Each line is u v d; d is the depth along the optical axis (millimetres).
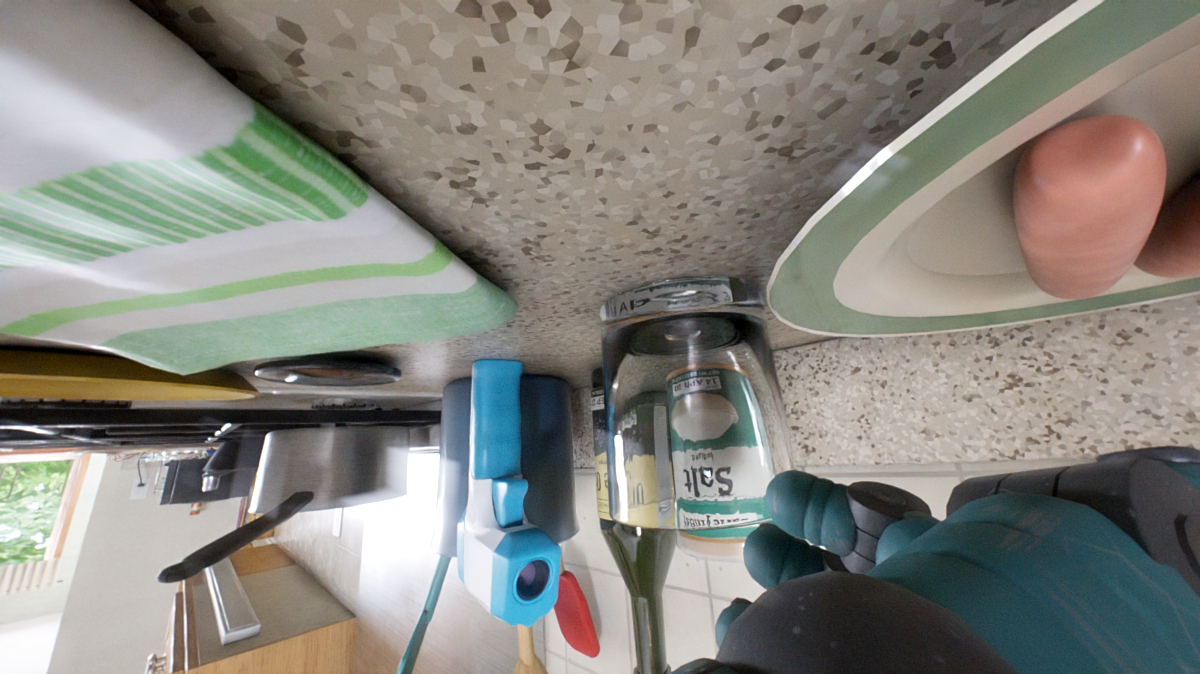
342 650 879
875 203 81
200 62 54
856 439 297
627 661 406
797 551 86
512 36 61
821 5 59
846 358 313
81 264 93
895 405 285
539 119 78
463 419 356
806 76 72
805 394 329
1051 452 226
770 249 146
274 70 62
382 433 514
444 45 61
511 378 306
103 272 100
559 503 357
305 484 447
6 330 122
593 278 160
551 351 288
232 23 54
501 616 214
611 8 58
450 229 115
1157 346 206
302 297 133
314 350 163
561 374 396
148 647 2053
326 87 66
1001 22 63
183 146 59
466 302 137
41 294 111
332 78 65
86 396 249
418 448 668
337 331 152
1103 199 75
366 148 81
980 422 251
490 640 558
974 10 61
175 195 74
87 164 64
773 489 85
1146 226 86
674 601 384
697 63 68
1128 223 81
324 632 866
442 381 388
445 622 646
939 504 266
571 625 418
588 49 64
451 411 367
